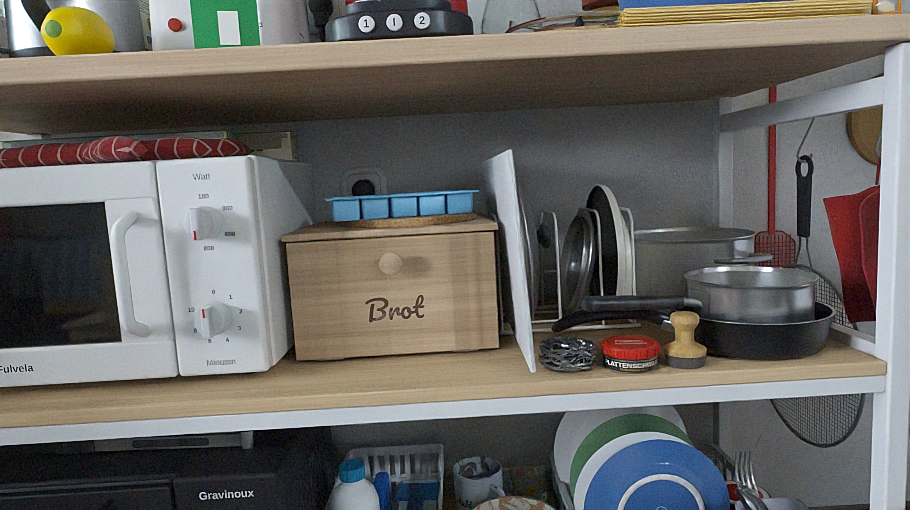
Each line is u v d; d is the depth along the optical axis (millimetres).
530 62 607
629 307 680
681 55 613
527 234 771
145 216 653
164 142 695
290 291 729
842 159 1067
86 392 686
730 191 1024
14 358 668
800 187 913
